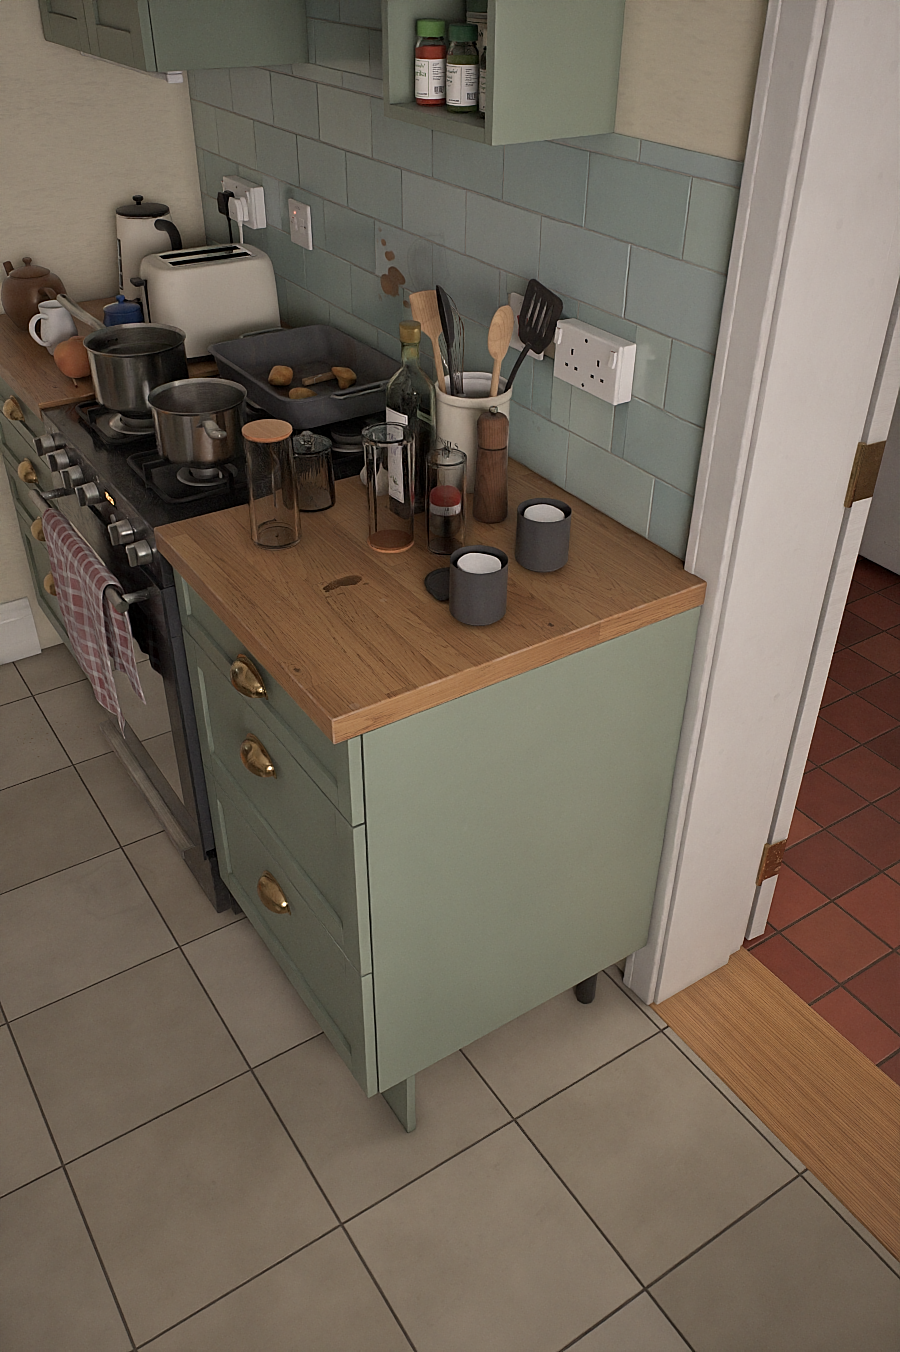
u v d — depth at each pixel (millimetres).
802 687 1845
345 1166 1814
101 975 2130
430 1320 1618
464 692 1406
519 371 1819
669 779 1778
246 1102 1908
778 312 1344
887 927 2249
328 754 1432
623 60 1428
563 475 1806
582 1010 2073
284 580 1569
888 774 2646
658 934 1972
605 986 2120
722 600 1582
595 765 1645
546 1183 1793
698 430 1514
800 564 1632
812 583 1675
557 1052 1997
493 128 1379
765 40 1222
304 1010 2067
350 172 2074
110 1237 1714
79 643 2044
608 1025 2046
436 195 1864
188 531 1688
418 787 1447
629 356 1566
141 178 2604
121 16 1975
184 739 1936
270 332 2167
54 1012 2059
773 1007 2080
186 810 2098
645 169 1448
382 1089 1754
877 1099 1922
